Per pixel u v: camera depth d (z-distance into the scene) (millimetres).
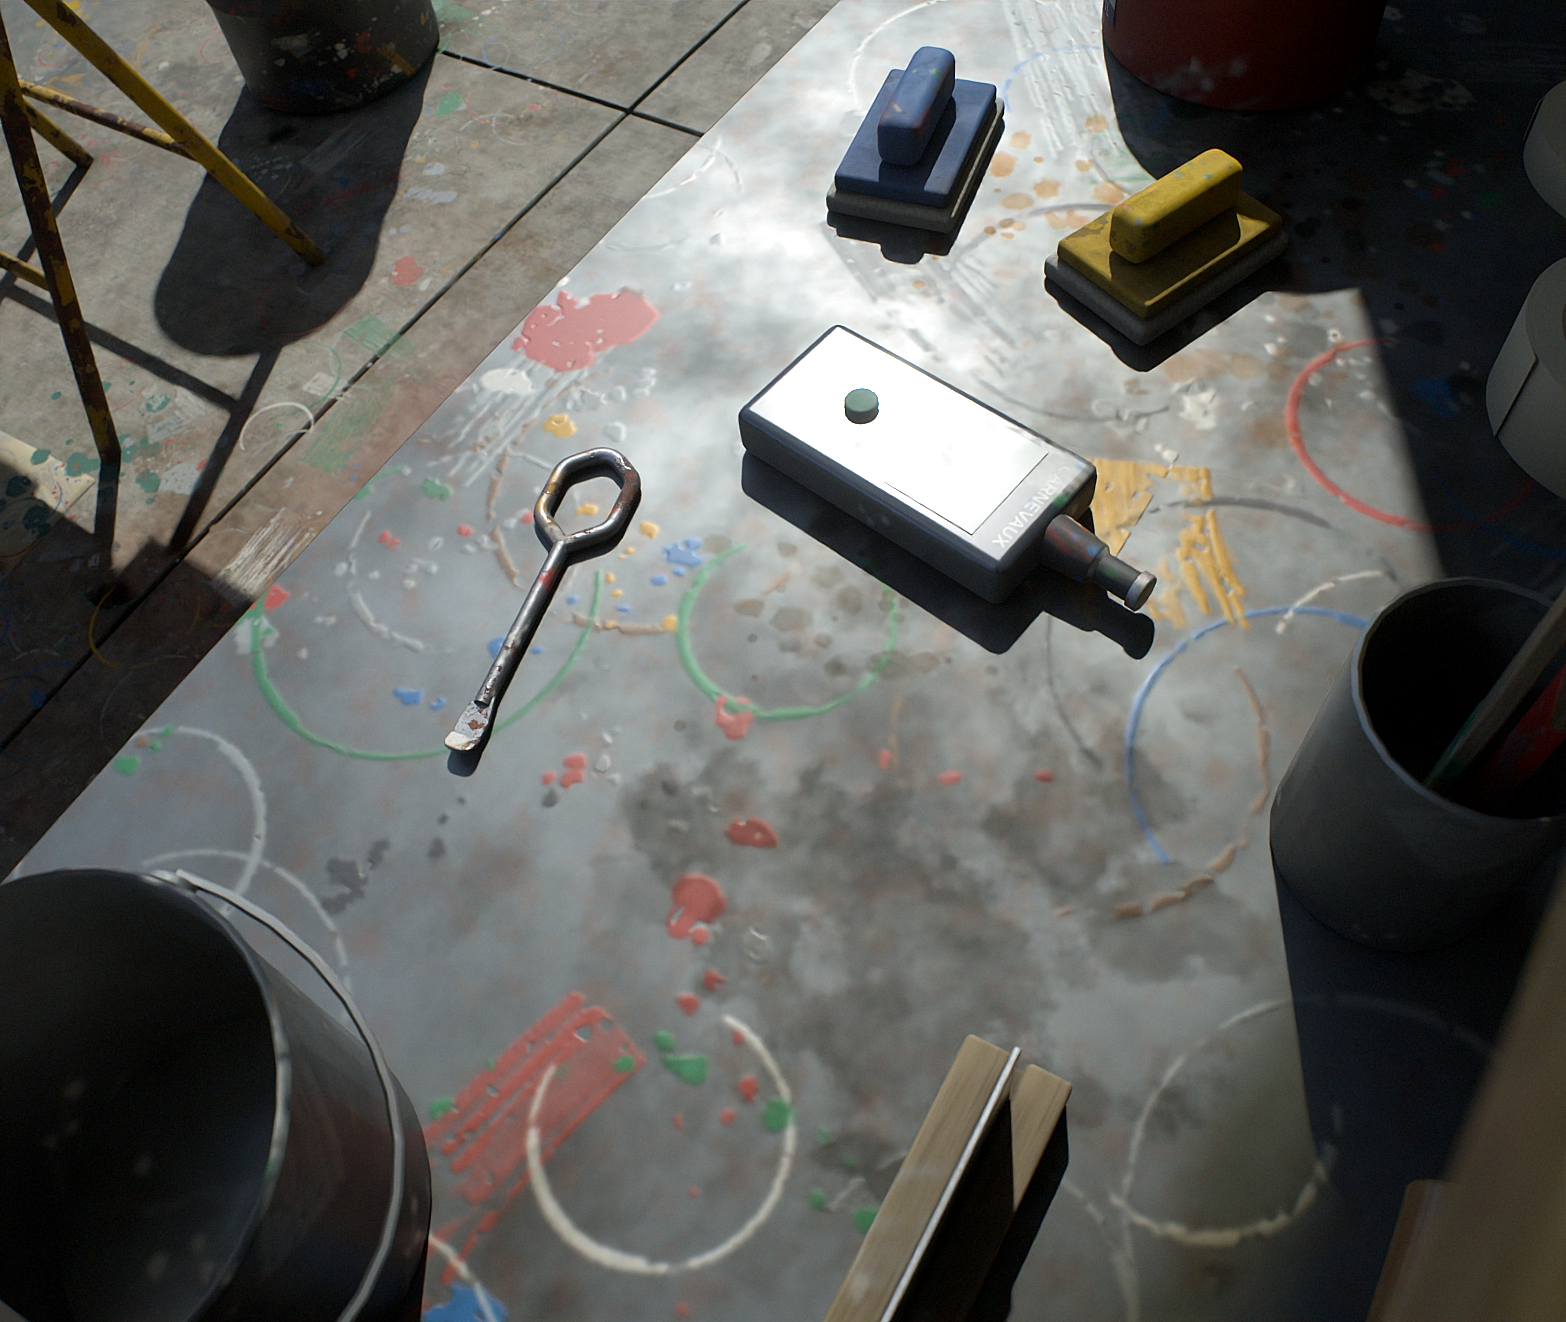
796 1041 442
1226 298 593
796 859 476
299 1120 326
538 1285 410
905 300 611
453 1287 412
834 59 712
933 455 530
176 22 2387
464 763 510
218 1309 301
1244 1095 418
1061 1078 407
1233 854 459
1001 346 591
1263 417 556
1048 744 489
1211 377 570
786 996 451
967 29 716
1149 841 465
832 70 707
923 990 447
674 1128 432
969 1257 382
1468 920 411
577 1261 413
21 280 2039
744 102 701
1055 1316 391
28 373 1922
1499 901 404
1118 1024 434
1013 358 587
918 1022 441
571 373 609
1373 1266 387
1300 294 590
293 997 361
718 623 530
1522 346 511
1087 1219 404
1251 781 473
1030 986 444
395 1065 452
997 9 723
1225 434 554
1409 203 615
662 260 642
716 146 684
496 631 540
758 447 560
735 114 696
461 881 485
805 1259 407
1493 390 541
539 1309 407
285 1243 321
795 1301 401
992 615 519
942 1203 348
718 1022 448
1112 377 575
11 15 2492
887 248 630
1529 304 513
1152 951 445
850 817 482
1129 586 499
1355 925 429
